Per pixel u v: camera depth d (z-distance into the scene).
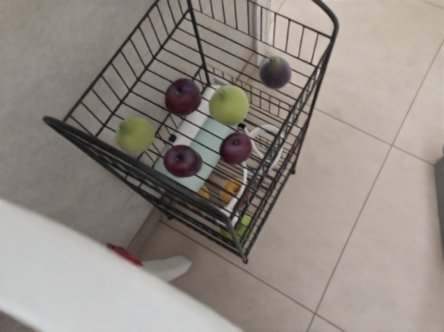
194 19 0.624
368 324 0.938
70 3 0.427
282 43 1.194
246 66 1.085
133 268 0.105
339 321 0.940
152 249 0.999
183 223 0.948
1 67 0.390
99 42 0.496
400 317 0.943
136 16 0.539
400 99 1.127
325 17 1.222
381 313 0.945
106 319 0.101
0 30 0.371
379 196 1.036
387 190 1.041
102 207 0.717
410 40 1.189
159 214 1.001
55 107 0.480
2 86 0.401
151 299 0.102
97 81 0.478
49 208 0.571
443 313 0.945
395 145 1.082
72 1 0.429
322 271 0.976
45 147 0.500
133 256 0.579
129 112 0.642
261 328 0.937
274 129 0.756
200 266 0.984
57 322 0.101
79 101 0.466
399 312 0.946
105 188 0.692
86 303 0.102
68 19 0.435
